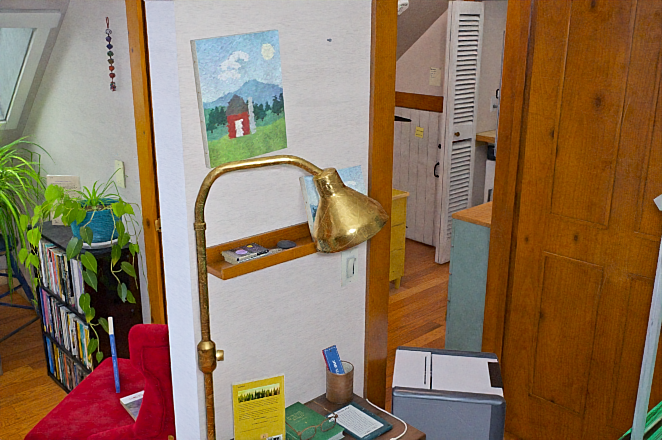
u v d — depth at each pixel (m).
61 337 3.139
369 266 2.103
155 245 2.785
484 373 2.210
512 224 2.739
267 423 1.792
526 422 2.842
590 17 2.313
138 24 2.530
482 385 2.138
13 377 3.352
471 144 4.801
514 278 2.739
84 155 3.184
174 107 1.569
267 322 1.881
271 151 1.732
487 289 2.911
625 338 2.461
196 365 1.744
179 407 1.862
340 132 1.915
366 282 2.127
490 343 2.950
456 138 4.663
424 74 5.000
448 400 2.061
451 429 2.088
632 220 2.355
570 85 2.411
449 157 4.655
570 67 2.398
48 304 3.165
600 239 2.451
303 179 1.829
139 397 2.286
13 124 3.603
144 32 2.555
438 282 4.565
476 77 4.668
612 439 2.580
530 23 2.515
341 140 1.925
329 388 2.020
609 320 2.490
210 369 1.508
